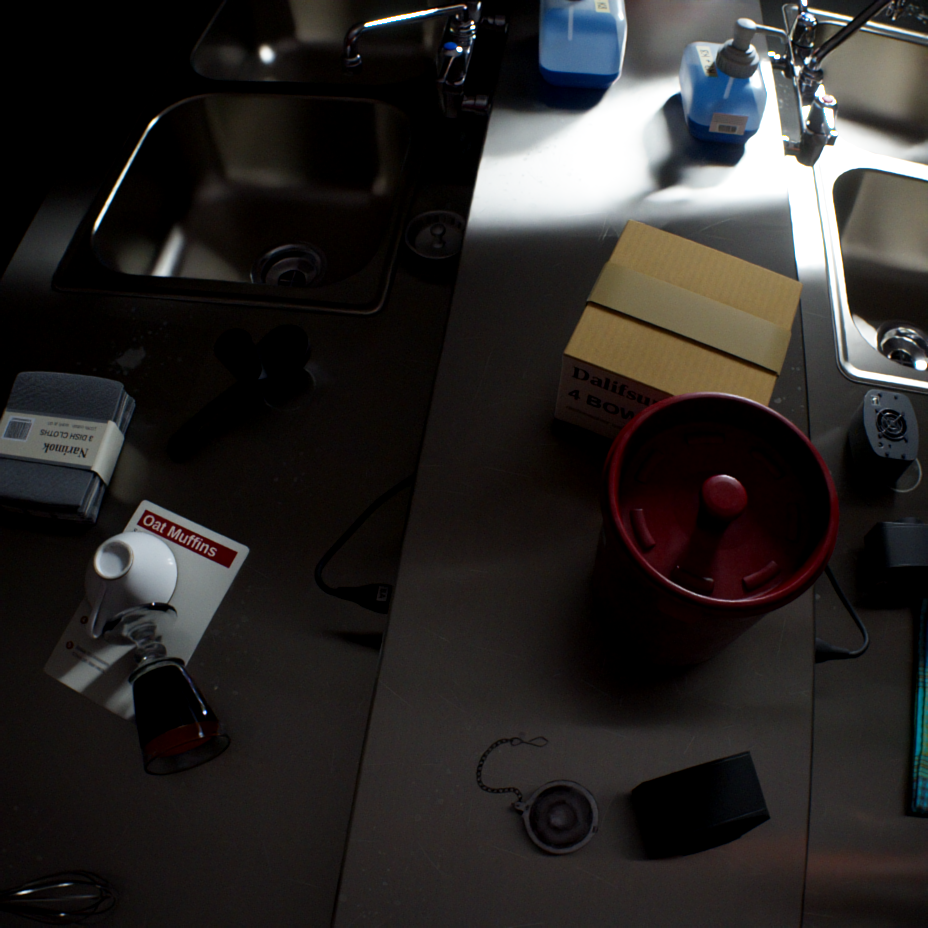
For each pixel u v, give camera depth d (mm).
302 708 825
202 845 760
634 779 654
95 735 806
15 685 826
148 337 1029
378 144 1297
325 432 967
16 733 803
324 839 766
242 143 1326
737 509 565
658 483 598
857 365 1012
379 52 1567
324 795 786
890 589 879
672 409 603
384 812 642
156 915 726
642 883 615
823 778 788
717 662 697
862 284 1316
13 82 2711
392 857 626
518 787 652
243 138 1317
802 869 616
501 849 629
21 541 902
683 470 602
